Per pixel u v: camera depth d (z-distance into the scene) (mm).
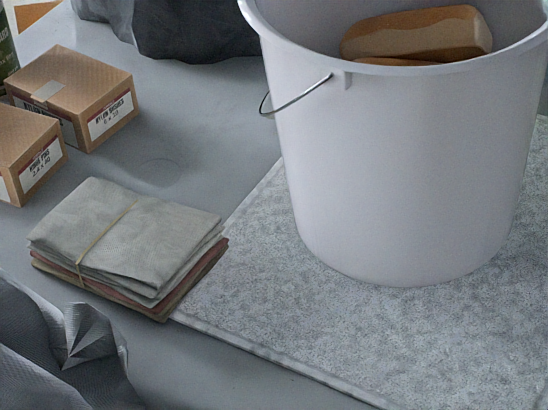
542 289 942
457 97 789
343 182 875
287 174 959
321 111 829
